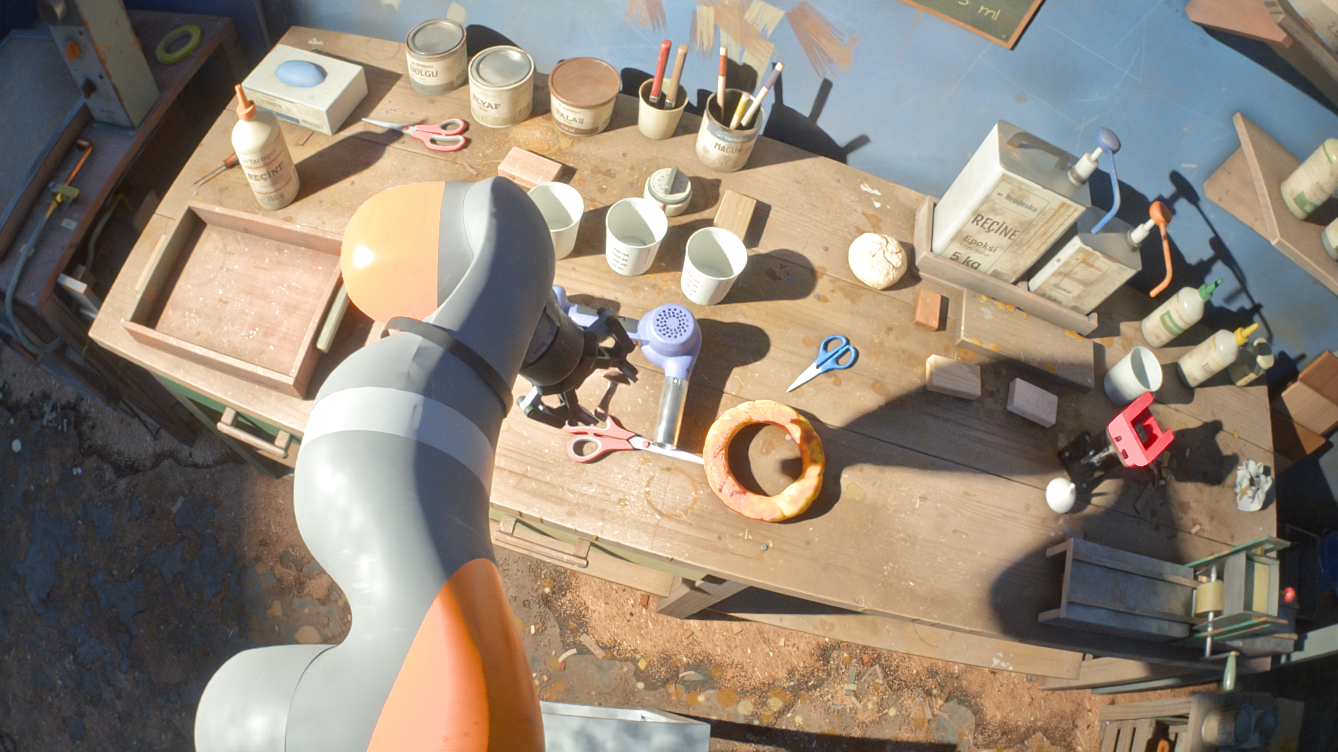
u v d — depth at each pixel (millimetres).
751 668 1736
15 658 1274
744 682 1725
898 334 1194
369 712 301
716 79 1278
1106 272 1113
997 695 1786
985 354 1201
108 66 939
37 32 1116
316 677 316
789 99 1277
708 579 1189
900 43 1092
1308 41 516
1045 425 1169
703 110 1358
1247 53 814
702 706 1683
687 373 1047
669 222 1205
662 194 1173
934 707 1762
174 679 1426
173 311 978
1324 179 745
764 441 1077
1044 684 1768
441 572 366
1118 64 961
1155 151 1082
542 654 1673
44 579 1411
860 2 1042
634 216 1133
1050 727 1771
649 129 1250
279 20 1318
